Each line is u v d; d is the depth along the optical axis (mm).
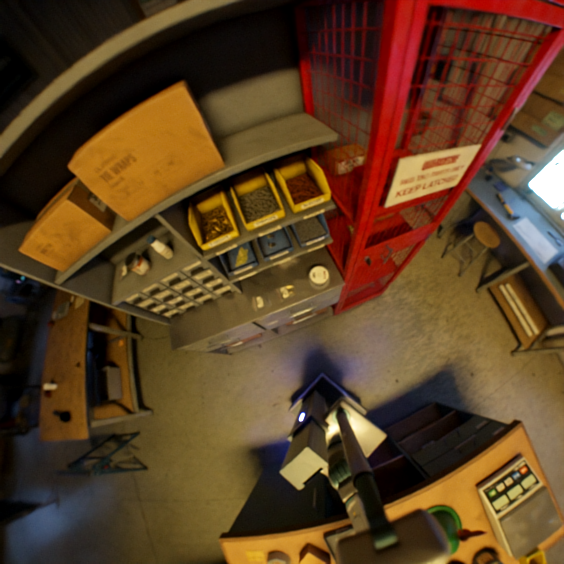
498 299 1353
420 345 1546
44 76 948
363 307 1805
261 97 446
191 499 1263
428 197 606
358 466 316
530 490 321
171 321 1107
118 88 280
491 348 1342
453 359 1415
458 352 1425
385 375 1517
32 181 325
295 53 348
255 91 425
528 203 1064
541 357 1134
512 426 498
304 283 1046
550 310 1118
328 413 788
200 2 131
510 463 421
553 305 1081
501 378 1204
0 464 1417
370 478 269
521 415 1007
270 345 1827
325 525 506
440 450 680
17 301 2554
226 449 1469
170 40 227
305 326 1841
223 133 515
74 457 1540
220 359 1853
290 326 1750
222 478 1344
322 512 605
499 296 1359
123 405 1544
